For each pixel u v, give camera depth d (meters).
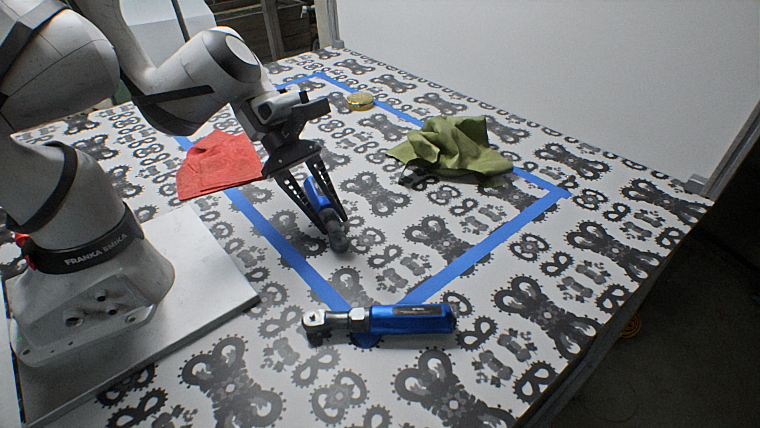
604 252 0.685
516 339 0.563
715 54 0.699
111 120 1.120
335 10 1.462
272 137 0.666
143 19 1.826
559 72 0.928
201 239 0.714
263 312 0.610
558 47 0.904
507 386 0.512
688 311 1.609
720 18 0.673
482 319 0.589
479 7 1.013
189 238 0.717
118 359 0.538
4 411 0.509
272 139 0.667
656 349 1.487
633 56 0.797
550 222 0.746
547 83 0.963
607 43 0.823
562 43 0.893
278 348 0.562
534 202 0.792
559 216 0.758
